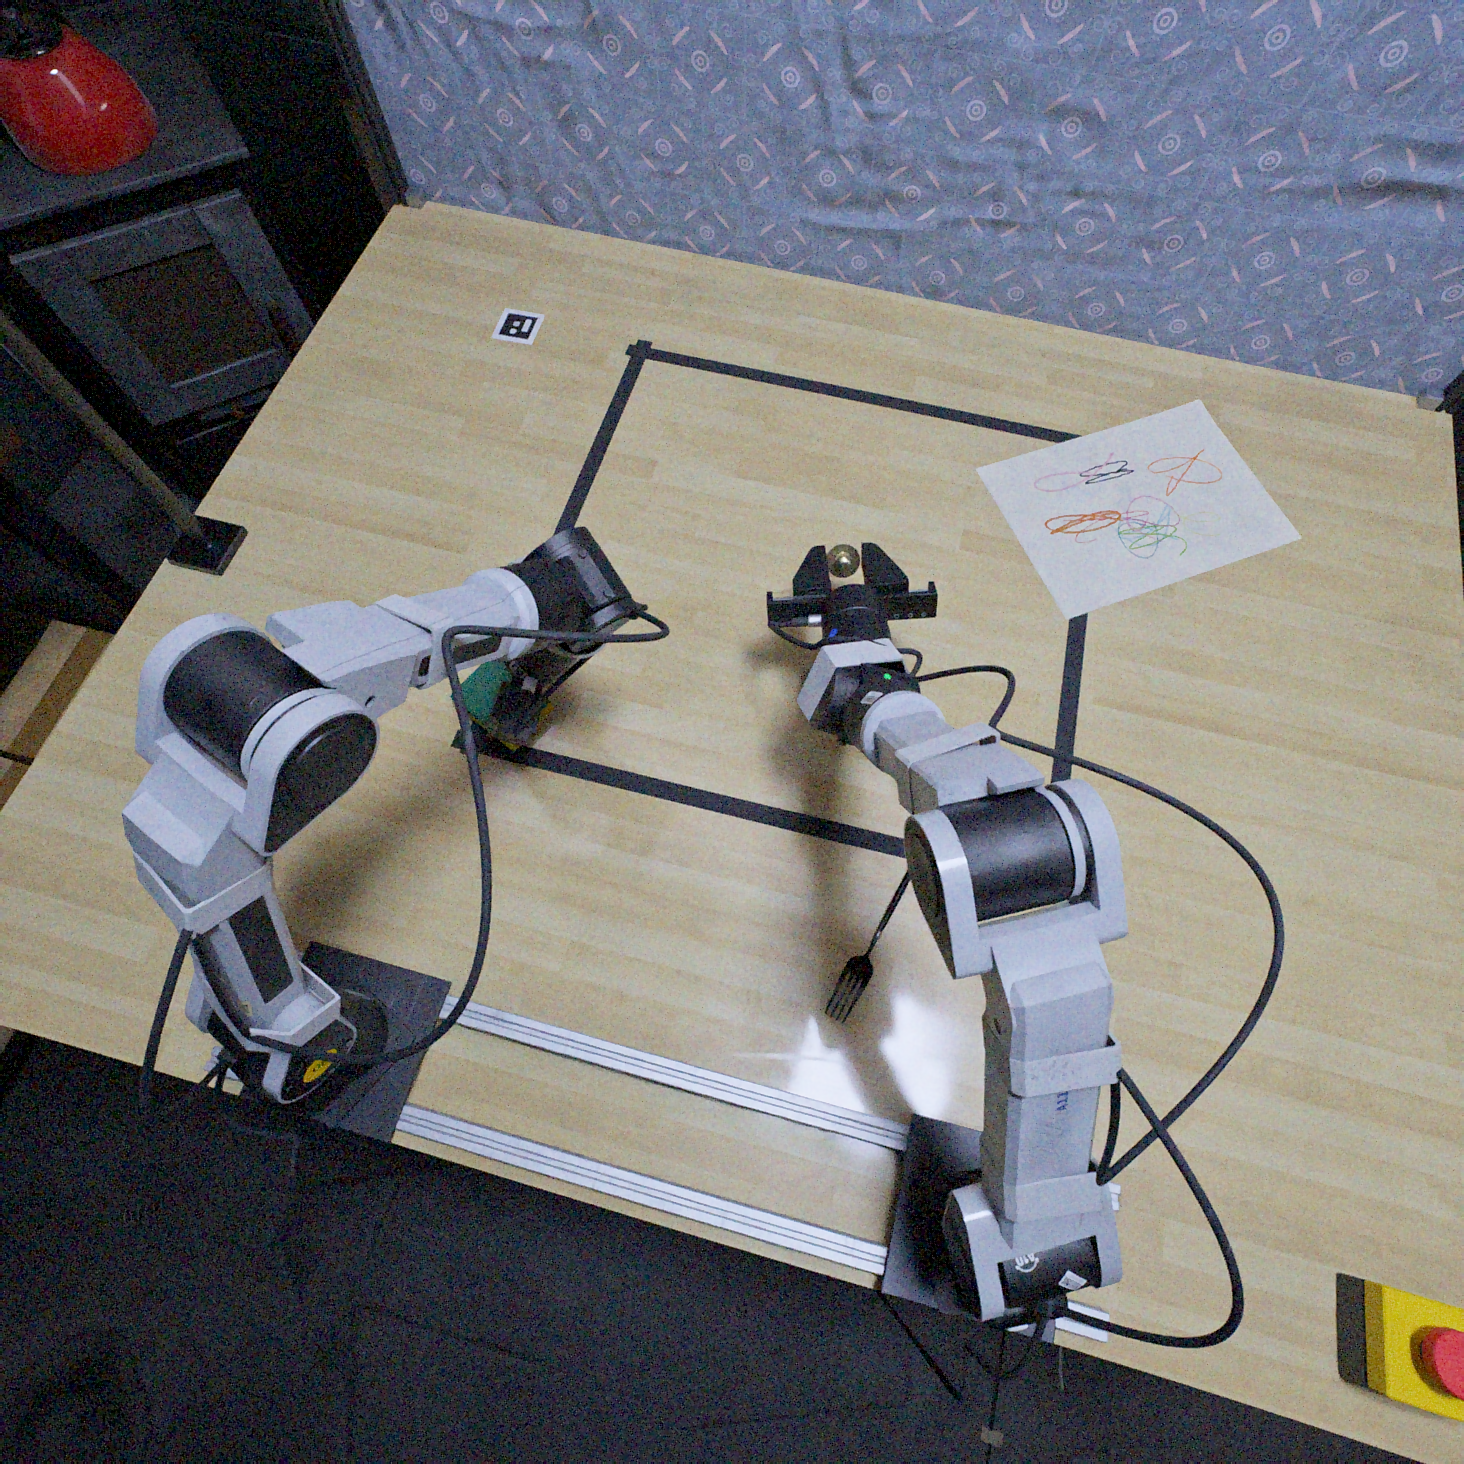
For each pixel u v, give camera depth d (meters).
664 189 1.049
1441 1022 0.751
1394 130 0.810
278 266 1.514
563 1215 1.395
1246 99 0.816
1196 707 0.869
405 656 0.449
